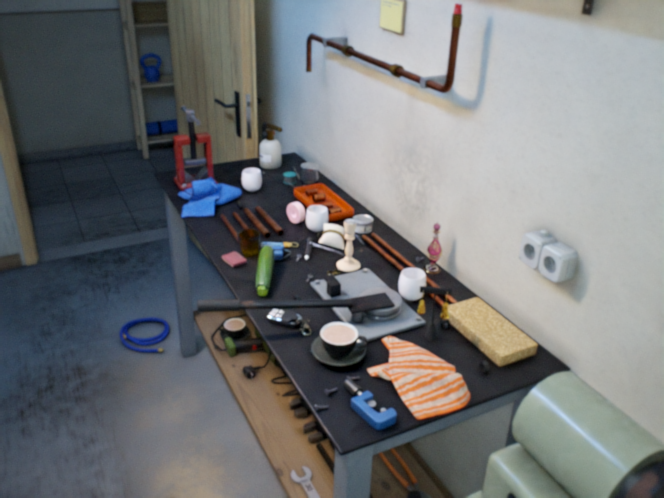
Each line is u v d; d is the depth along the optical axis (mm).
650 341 1297
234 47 2681
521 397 1527
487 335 1549
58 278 3455
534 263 1490
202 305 1515
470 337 1575
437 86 1646
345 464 1315
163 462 2337
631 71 1218
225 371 2495
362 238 2047
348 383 1396
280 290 1767
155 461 2340
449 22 1680
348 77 2235
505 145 1575
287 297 1736
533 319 1605
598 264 1381
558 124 1408
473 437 1954
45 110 4854
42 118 4869
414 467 2089
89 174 4778
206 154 2368
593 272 1398
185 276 2697
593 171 1346
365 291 1687
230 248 1975
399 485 2022
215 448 2403
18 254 3517
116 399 2626
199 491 2225
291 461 2099
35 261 3577
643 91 1203
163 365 2827
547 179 1469
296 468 2073
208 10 2830
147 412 2564
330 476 2047
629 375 1363
